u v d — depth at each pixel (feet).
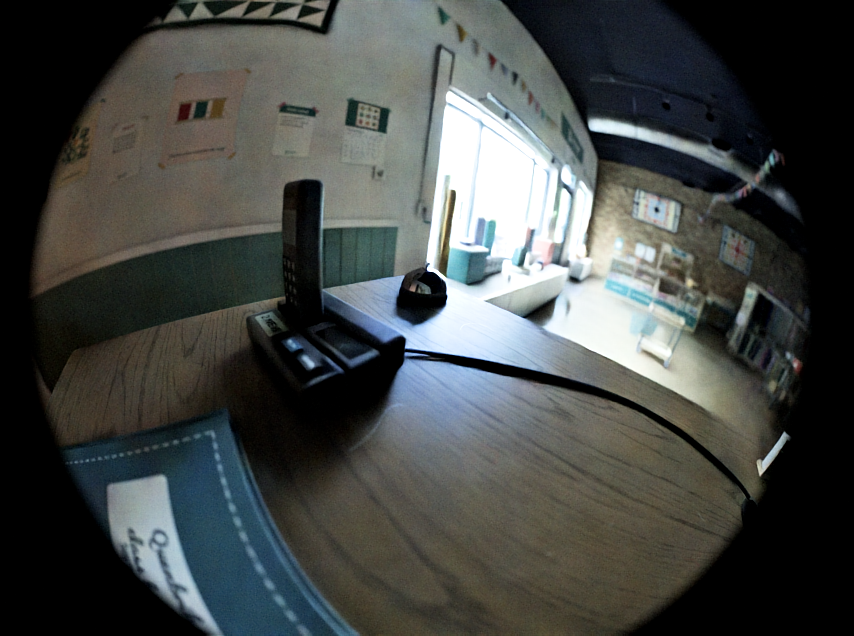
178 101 1.354
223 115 2.082
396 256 5.789
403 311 1.180
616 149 14.849
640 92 5.664
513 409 0.638
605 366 0.865
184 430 0.294
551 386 0.741
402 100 4.086
